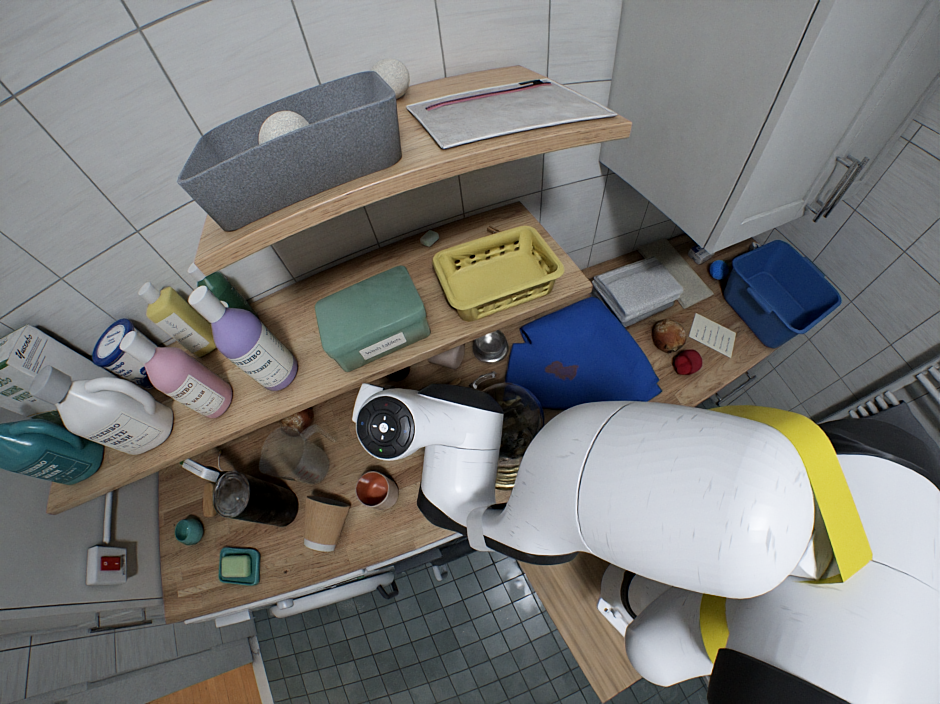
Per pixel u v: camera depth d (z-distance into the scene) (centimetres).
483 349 94.7
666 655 28.9
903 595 8.2
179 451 47.9
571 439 20.5
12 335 35.9
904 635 7.4
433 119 36.6
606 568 65.9
